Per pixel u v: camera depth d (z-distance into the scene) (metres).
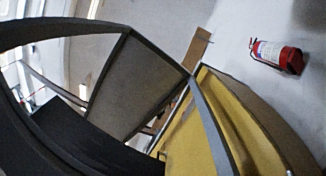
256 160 0.144
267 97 0.536
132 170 0.156
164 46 2.725
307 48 0.259
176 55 2.798
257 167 0.132
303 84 0.284
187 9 2.310
